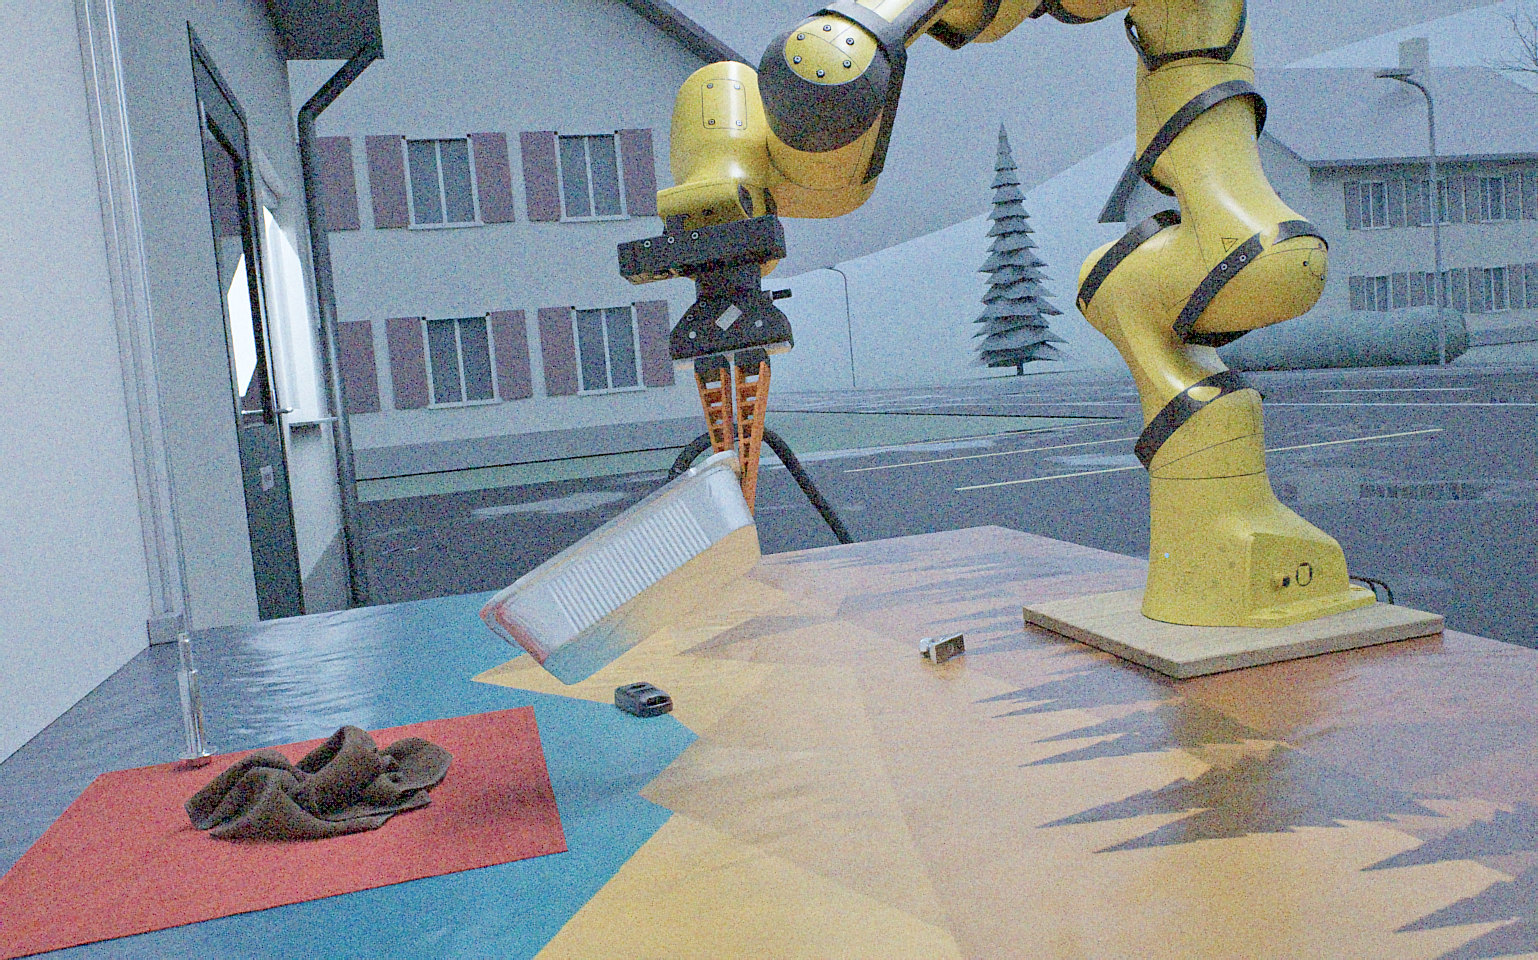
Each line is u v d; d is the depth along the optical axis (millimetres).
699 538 807
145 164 2457
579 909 657
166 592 1620
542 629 787
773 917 626
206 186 3197
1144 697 954
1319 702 902
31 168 1312
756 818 768
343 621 1623
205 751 993
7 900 740
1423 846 642
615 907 655
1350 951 541
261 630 1610
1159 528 1145
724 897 656
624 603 794
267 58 5208
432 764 898
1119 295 1151
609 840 753
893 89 902
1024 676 1047
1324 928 564
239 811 851
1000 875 652
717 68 972
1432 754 775
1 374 1159
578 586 795
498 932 637
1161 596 1140
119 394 1562
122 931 679
